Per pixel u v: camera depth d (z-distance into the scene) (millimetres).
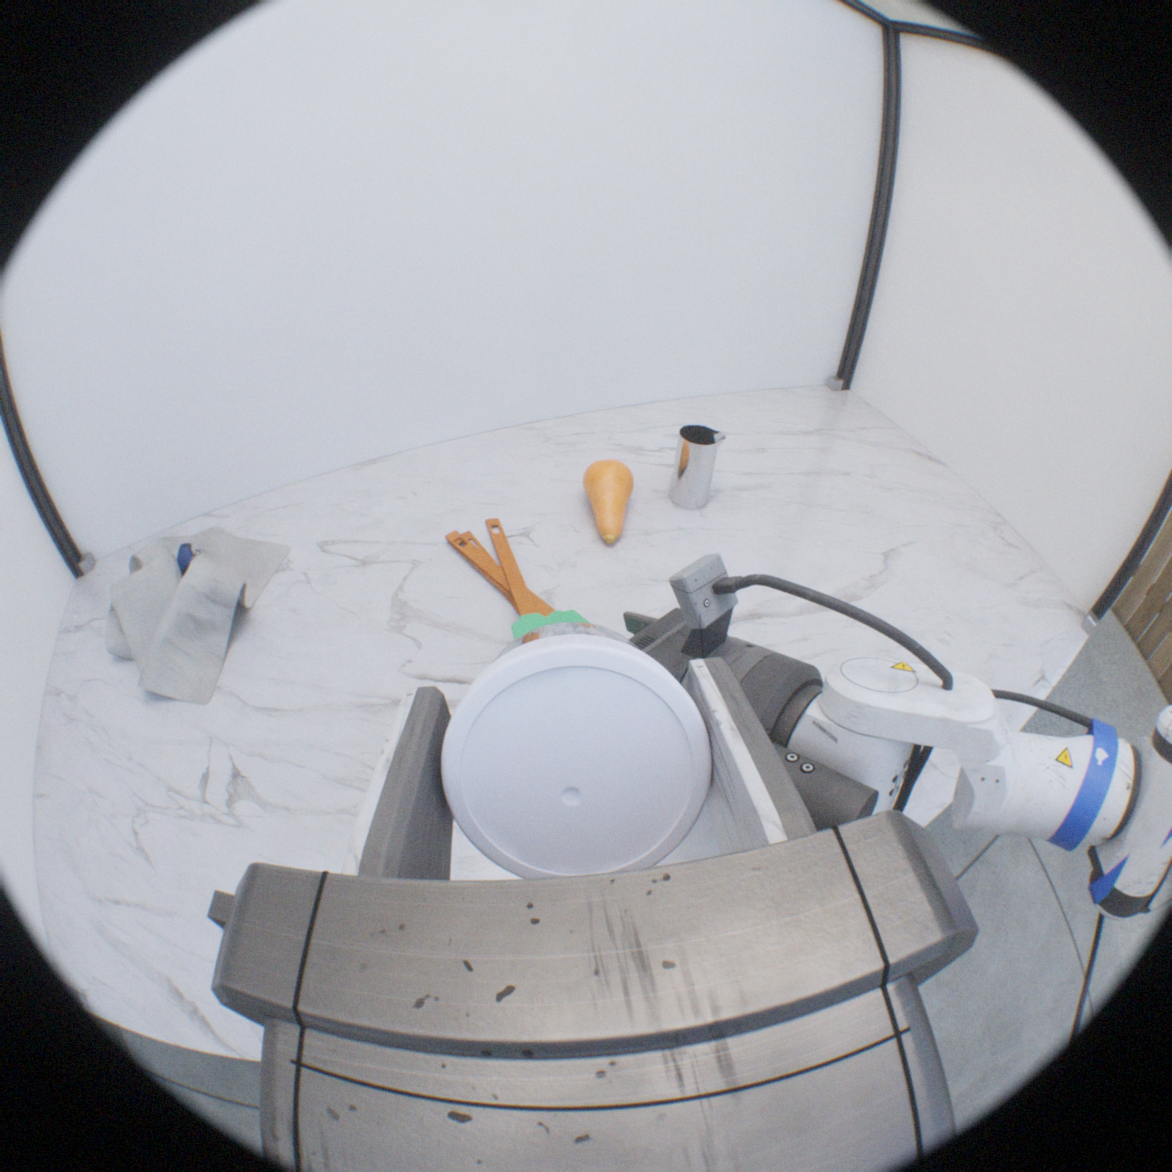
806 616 579
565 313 736
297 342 589
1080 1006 81
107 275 336
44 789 305
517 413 834
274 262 489
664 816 100
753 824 74
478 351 727
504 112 461
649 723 100
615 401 893
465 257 611
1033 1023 498
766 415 919
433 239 572
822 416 941
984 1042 544
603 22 368
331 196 461
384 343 654
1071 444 555
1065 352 499
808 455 829
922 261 715
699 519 693
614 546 650
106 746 386
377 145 434
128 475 560
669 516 694
